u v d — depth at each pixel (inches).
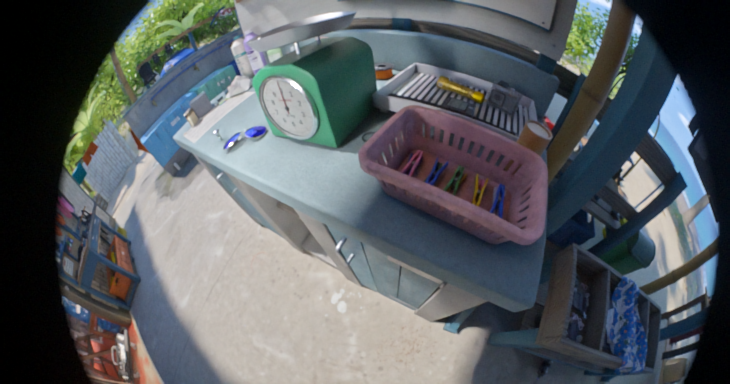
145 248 48.13
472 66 17.19
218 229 50.50
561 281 21.93
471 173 13.13
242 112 19.74
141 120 42.80
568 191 12.71
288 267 45.17
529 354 34.24
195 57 52.59
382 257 18.80
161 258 46.17
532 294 9.58
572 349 16.61
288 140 15.72
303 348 37.11
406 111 11.91
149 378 25.37
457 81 18.92
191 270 44.52
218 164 16.87
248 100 21.38
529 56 17.31
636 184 58.76
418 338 37.98
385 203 12.38
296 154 14.77
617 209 24.69
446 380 33.73
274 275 44.29
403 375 34.69
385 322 39.65
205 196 57.06
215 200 55.74
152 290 40.53
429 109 11.86
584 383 27.52
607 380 24.05
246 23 18.84
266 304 41.17
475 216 8.43
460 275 10.48
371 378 34.53
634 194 55.14
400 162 13.41
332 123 12.79
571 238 40.31
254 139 16.38
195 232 50.40
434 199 9.03
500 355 35.04
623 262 31.15
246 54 22.50
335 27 8.14
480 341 36.86
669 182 11.02
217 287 42.58
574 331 19.80
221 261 45.89
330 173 13.63
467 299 16.92
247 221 51.26
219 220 51.94
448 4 11.95
